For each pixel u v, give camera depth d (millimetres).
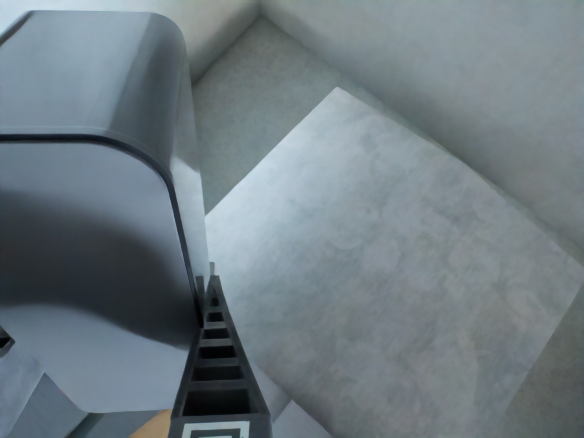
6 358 143
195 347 143
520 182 815
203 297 166
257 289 583
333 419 528
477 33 649
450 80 751
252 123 928
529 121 701
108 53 116
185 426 114
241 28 963
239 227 623
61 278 123
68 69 109
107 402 197
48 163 92
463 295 594
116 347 157
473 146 831
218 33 907
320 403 531
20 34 123
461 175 640
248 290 583
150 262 120
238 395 127
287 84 943
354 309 566
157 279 127
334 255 597
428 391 555
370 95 925
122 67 112
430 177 640
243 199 642
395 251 595
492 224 628
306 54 955
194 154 164
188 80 157
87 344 154
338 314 562
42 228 107
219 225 626
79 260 118
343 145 672
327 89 934
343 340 554
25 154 90
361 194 634
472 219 625
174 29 144
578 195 744
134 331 149
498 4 595
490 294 601
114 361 166
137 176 96
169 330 150
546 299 613
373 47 819
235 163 911
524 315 601
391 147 665
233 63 961
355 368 548
